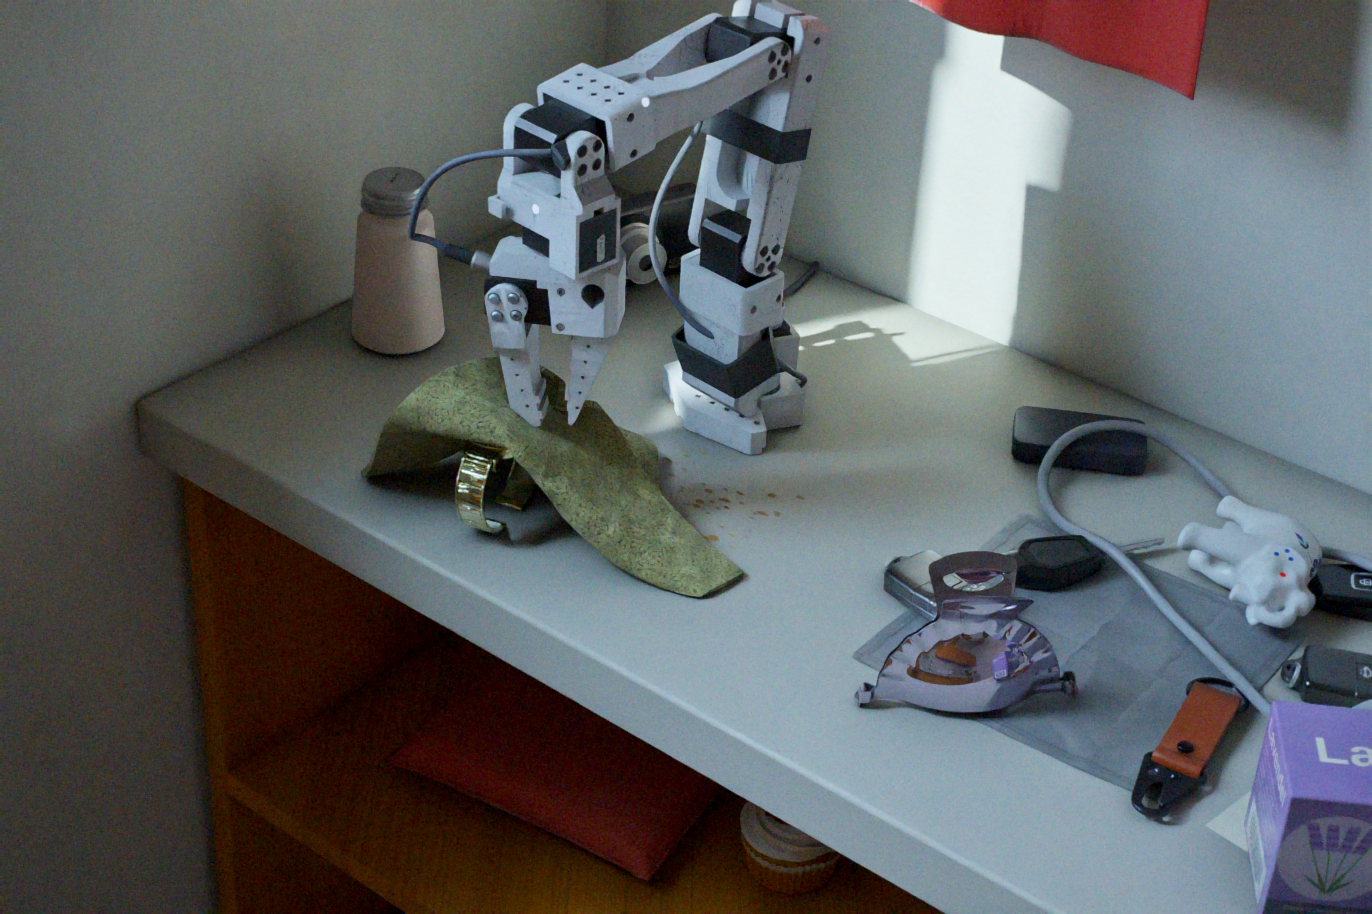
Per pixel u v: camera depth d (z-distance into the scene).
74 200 1.238
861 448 1.317
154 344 1.326
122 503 1.355
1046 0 1.219
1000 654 1.100
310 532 1.261
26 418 1.270
